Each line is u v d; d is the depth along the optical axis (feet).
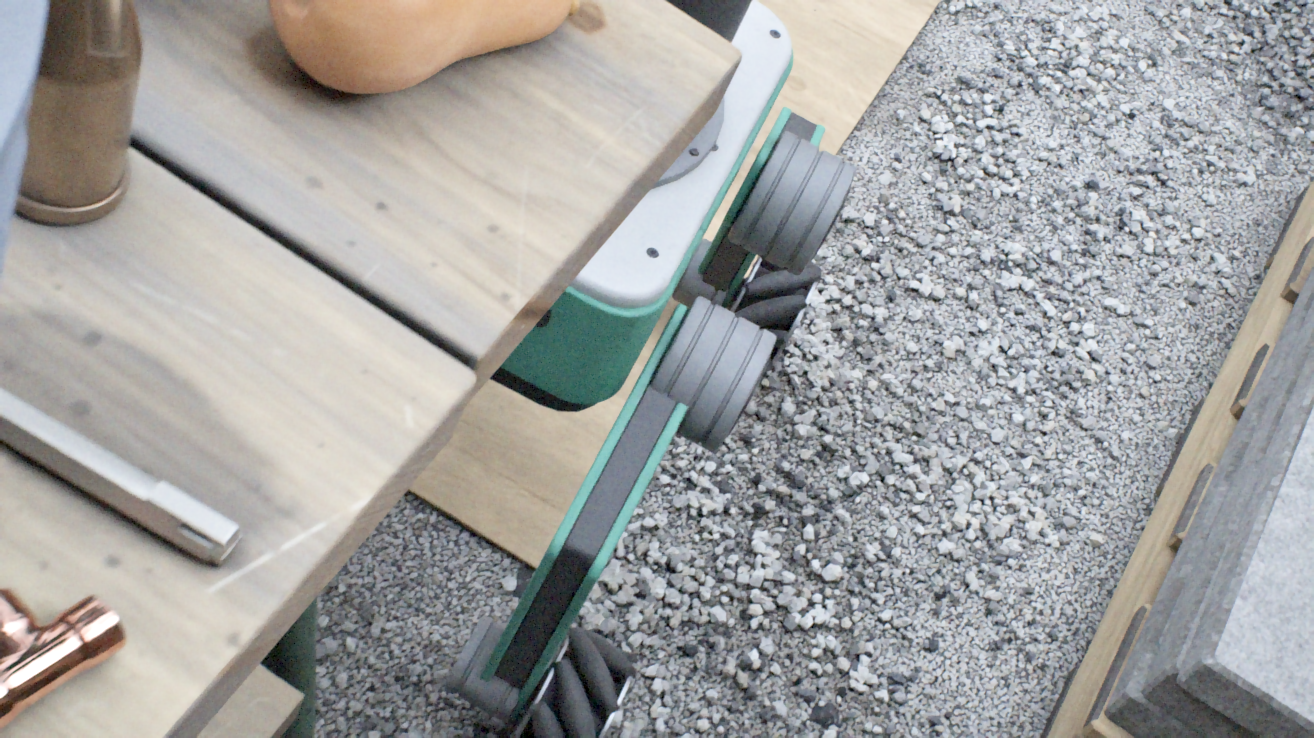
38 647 1.764
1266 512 4.964
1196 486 5.516
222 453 1.998
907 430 5.833
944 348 6.061
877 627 5.407
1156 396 6.255
